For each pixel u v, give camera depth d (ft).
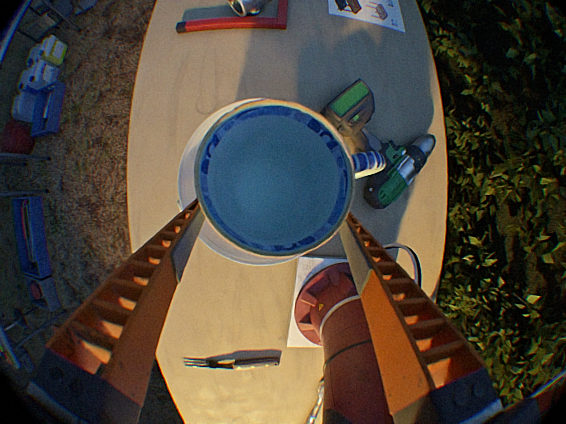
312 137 0.419
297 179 0.546
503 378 1.004
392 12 1.475
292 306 1.508
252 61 1.418
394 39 1.496
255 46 1.410
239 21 1.319
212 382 1.556
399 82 1.524
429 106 1.560
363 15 1.456
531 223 1.301
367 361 0.778
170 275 0.240
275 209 0.546
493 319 1.517
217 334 1.528
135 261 0.215
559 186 0.973
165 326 1.487
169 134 1.402
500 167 1.333
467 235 2.201
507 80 1.337
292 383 1.620
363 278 0.278
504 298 1.523
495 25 1.227
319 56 1.456
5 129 2.337
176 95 1.385
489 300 1.615
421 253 1.634
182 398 1.544
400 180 1.377
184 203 0.856
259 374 1.585
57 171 3.424
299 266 1.490
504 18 1.063
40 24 1.908
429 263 1.650
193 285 1.487
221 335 1.531
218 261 1.493
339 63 1.473
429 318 0.205
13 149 2.529
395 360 0.177
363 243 0.310
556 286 0.915
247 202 0.535
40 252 3.218
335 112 1.290
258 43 1.410
